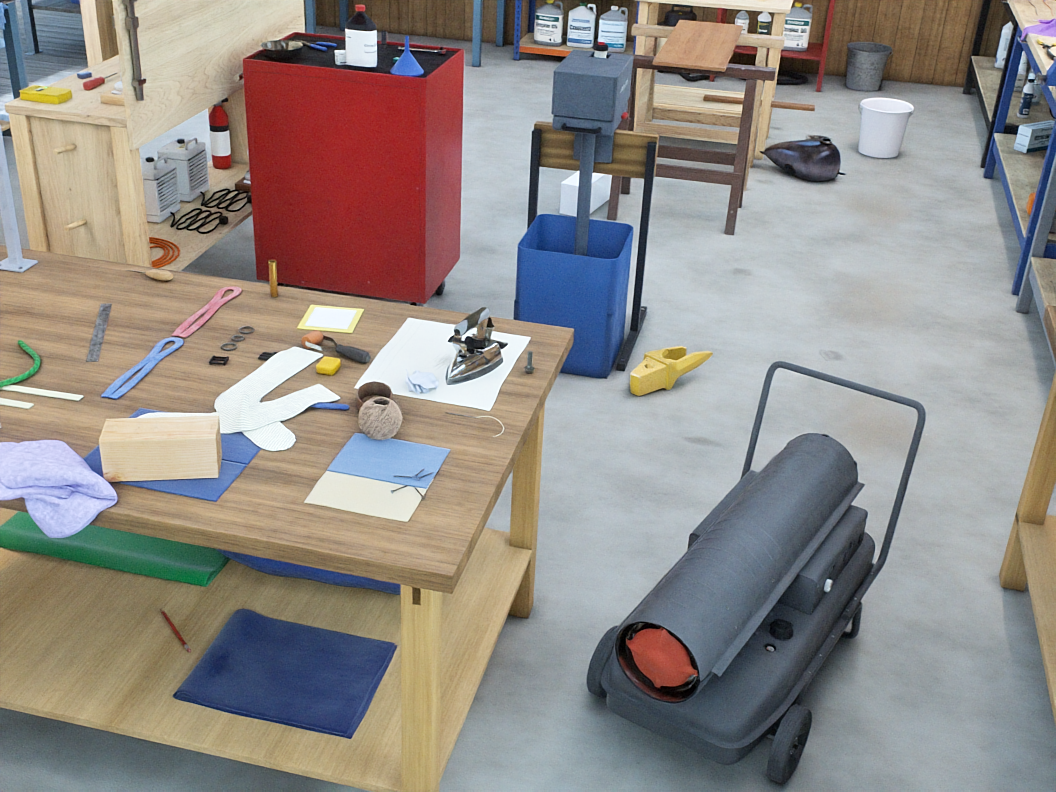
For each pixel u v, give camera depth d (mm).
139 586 2941
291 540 2148
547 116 7280
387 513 2228
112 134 3965
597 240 4558
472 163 6474
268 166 4530
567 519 3632
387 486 2306
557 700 2964
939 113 7610
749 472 3212
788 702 2741
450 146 4634
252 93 4415
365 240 4565
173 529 2189
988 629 3260
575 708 2942
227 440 2430
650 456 3960
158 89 4059
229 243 5396
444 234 4735
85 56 8082
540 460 3045
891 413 4266
